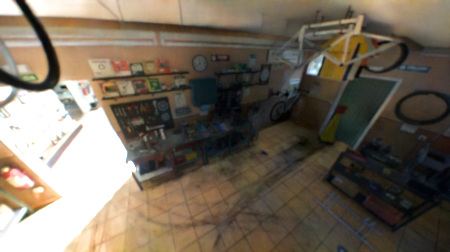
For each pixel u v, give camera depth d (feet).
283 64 12.553
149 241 6.205
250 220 7.062
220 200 8.037
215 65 9.141
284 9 4.426
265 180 9.328
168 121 9.224
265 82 12.432
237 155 11.611
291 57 12.656
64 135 12.746
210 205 7.765
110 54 6.164
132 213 7.301
